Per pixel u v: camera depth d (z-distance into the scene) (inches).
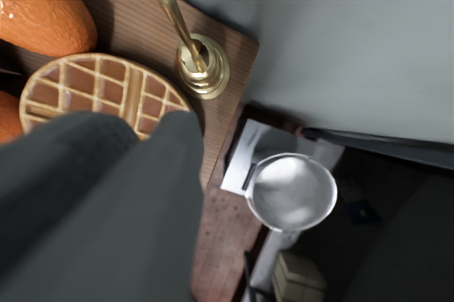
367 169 37.83
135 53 7.96
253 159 24.93
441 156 18.87
